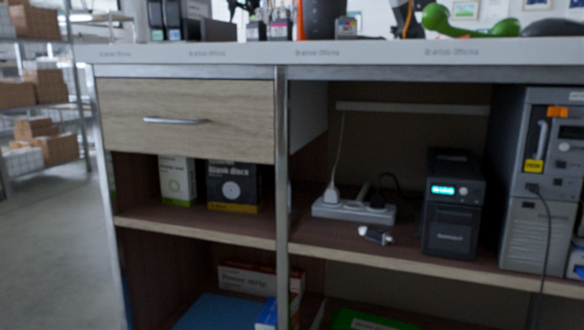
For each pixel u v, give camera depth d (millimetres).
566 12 5543
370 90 1138
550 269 703
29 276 1734
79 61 876
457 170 786
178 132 861
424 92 1093
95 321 1435
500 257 735
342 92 1165
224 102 807
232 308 1289
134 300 1101
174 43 795
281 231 840
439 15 859
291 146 894
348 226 927
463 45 627
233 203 1013
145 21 7712
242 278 1368
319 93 1085
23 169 2800
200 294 1374
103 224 2279
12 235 2138
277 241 850
